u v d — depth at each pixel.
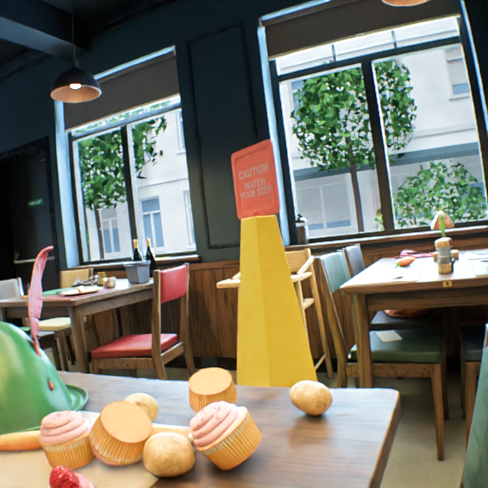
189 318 3.379
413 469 1.562
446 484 1.414
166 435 0.408
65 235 3.939
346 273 2.098
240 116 3.118
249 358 1.544
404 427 1.938
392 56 2.786
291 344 1.516
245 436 0.397
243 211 1.655
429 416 2.005
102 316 3.769
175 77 3.422
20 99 4.149
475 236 2.496
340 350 1.780
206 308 3.309
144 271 2.881
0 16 2.857
